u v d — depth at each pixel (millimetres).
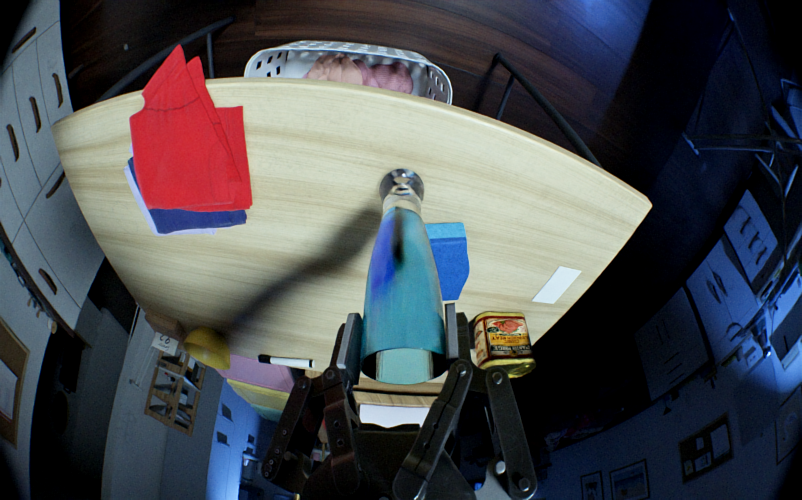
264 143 229
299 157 242
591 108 822
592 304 1832
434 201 281
